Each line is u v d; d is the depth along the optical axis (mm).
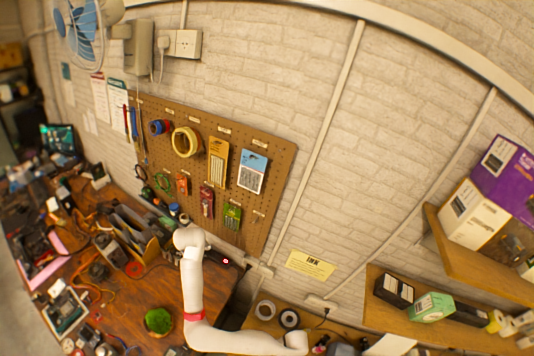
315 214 623
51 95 1067
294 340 614
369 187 502
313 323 946
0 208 623
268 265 874
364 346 826
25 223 671
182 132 561
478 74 247
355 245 624
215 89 530
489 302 491
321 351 752
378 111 398
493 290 224
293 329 857
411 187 450
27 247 563
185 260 515
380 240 573
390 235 545
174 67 538
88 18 262
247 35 416
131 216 876
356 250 634
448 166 372
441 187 412
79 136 1184
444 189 410
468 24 214
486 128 294
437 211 394
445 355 758
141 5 448
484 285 230
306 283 858
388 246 572
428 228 481
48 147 1061
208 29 437
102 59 343
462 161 357
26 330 658
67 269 636
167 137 684
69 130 1054
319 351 757
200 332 439
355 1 280
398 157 429
